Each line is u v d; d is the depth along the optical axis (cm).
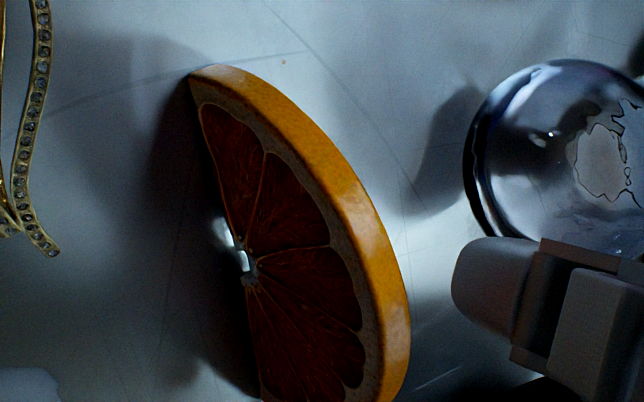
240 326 19.0
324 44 18.4
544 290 14.6
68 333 15.7
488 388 28.8
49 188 14.6
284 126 14.2
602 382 11.0
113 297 16.2
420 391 25.6
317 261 15.0
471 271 16.4
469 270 16.5
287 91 18.0
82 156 14.9
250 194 16.0
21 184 11.8
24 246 14.5
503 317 15.1
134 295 16.6
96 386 16.5
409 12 20.2
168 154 16.2
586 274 12.3
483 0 22.2
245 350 19.4
